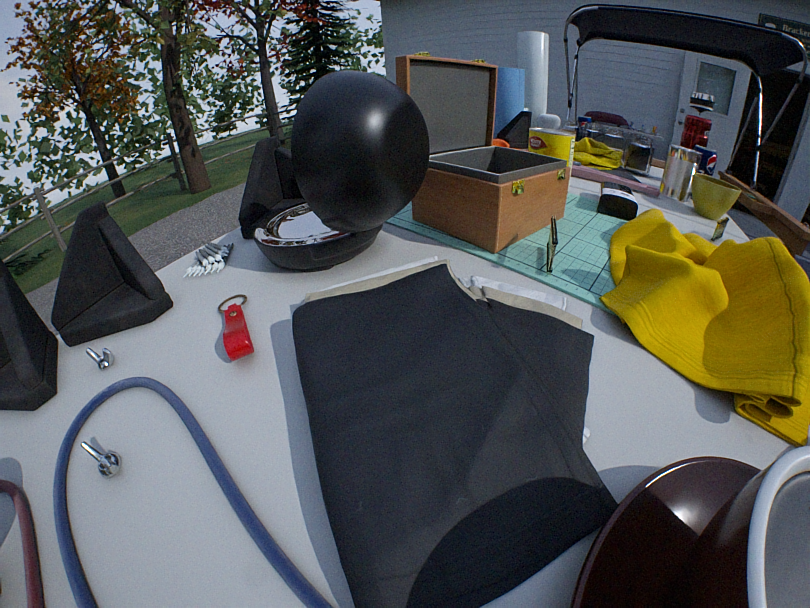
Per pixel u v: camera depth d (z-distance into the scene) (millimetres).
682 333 175
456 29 3731
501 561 90
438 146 355
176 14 2432
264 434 153
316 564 98
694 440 118
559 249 296
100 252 242
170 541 97
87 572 73
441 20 3751
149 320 240
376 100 186
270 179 401
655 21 1056
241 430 155
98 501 105
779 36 572
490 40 3577
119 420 153
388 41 4452
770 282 150
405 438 126
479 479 110
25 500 90
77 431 138
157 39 2092
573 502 103
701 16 784
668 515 85
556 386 150
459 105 339
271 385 182
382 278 234
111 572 77
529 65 927
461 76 315
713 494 83
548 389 145
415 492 109
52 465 115
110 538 90
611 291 224
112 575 76
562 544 94
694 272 166
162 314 254
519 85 818
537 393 137
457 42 3865
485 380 146
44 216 2882
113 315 224
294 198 442
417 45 4241
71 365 195
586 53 2941
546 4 2807
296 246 261
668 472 93
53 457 120
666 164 462
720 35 890
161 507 111
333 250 271
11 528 74
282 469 136
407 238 338
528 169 277
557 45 3099
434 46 4106
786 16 1113
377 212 235
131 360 201
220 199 3639
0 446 114
